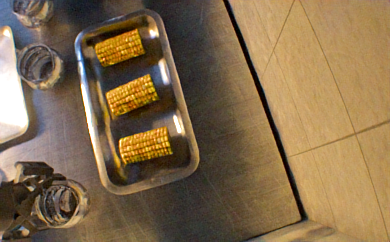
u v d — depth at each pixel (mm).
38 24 622
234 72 614
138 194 584
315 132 396
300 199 577
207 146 593
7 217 404
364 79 241
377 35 204
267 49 491
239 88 608
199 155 591
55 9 663
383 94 220
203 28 634
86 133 610
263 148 586
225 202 573
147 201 581
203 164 587
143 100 573
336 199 386
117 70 627
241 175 580
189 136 557
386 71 207
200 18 638
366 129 262
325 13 269
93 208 584
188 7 644
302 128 444
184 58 625
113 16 650
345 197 354
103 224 578
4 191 411
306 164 476
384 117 228
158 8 647
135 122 607
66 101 624
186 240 565
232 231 563
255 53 576
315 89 352
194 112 605
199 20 637
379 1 188
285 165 620
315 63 329
